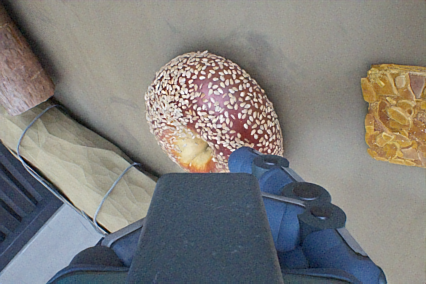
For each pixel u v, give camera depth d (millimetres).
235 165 144
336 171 179
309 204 88
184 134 181
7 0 265
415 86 112
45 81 291
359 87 133
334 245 72
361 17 111
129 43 206
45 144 323
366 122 137
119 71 238
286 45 140
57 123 338
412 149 132
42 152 323
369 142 144
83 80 288
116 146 347
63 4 217
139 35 194
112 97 277
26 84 274
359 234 209
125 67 229
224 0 141
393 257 205
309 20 124
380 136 137
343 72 132
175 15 165
